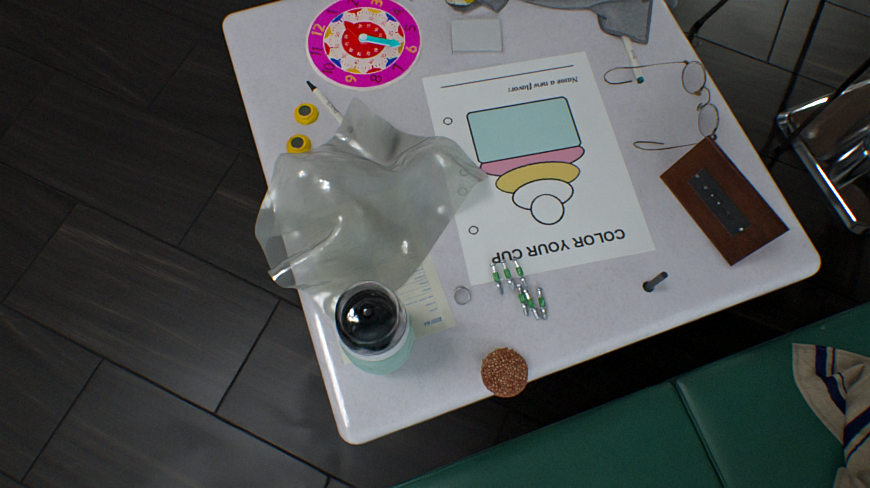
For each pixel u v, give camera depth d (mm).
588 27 759
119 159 1535
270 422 1314
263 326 1389
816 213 1512
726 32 1707
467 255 648
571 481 864
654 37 755
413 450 1299
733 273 646
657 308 631
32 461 1278
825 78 1657
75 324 1384
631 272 645
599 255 650
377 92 720
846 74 1663
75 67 1631
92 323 1385
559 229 660
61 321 1386
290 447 1297
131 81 1618
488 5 751
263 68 729
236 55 736
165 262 1440
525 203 670
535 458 874
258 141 697
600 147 697
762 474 871
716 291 639
